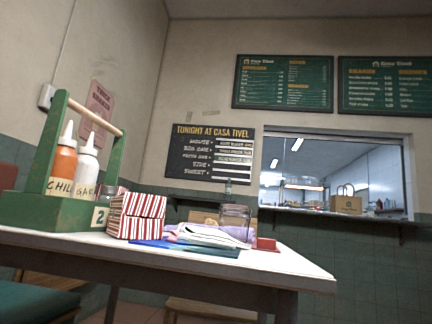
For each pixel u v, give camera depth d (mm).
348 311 1975
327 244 2113
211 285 378
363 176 6877
